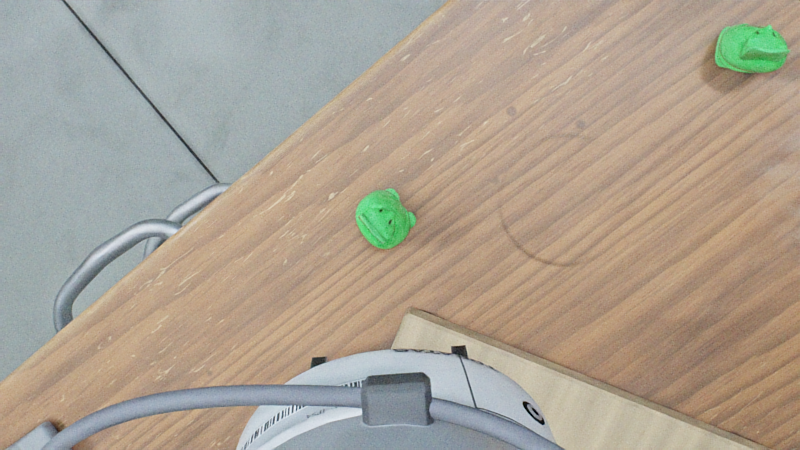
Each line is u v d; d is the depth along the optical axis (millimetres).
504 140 390
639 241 394
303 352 416
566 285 400
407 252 403
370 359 201
